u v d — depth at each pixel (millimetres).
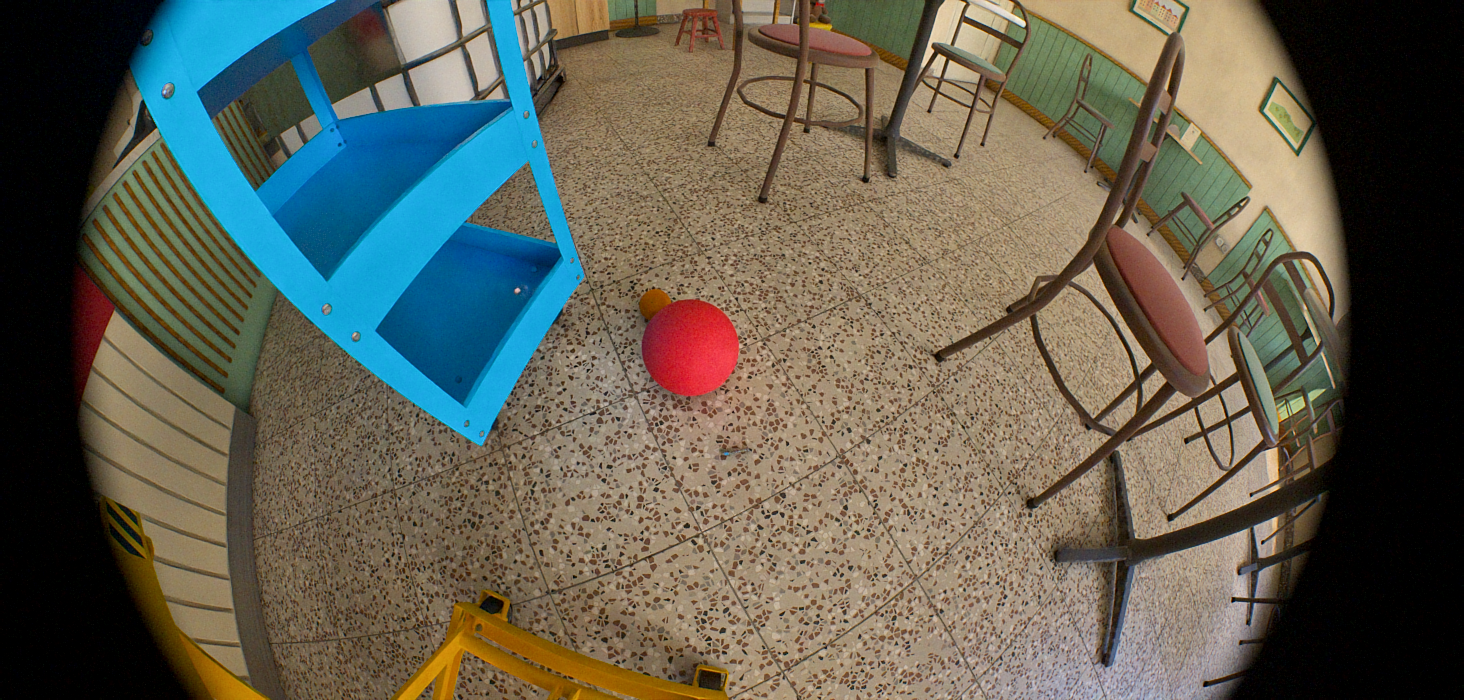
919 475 641
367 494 544
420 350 613
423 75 699
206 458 311
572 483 621
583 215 1031
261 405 596
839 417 713
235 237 119
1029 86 2126
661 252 948
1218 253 991
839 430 698
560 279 648
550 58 1485
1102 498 560
